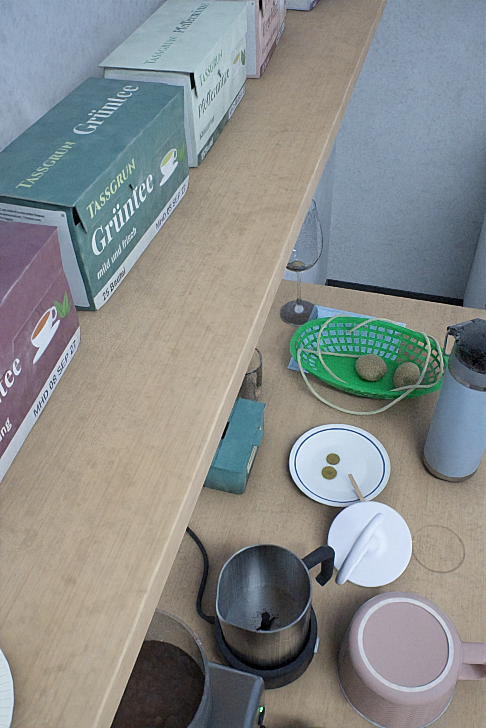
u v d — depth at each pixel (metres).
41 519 0.275
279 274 0.399
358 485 0.926
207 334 0.351
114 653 0.235
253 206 0.435
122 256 0.376
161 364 0.336
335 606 0.812
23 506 0.280
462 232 2.264
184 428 0.307
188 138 0.455
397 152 2.125
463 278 2.396
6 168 0.340
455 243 2.303
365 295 1.223
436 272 2.411
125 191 0.363
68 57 0.527
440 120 2.011
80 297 0.359
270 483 0.943
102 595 0.251
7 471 0.293
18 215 0.329
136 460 0.295
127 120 0.373
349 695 0.727
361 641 0.700
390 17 1.841
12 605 0.249
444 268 2.389
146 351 0.343
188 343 0.346
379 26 1.867
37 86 0.494
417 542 0.869
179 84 0.428
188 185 0.457
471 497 0.914
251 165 0.473
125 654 0.236
